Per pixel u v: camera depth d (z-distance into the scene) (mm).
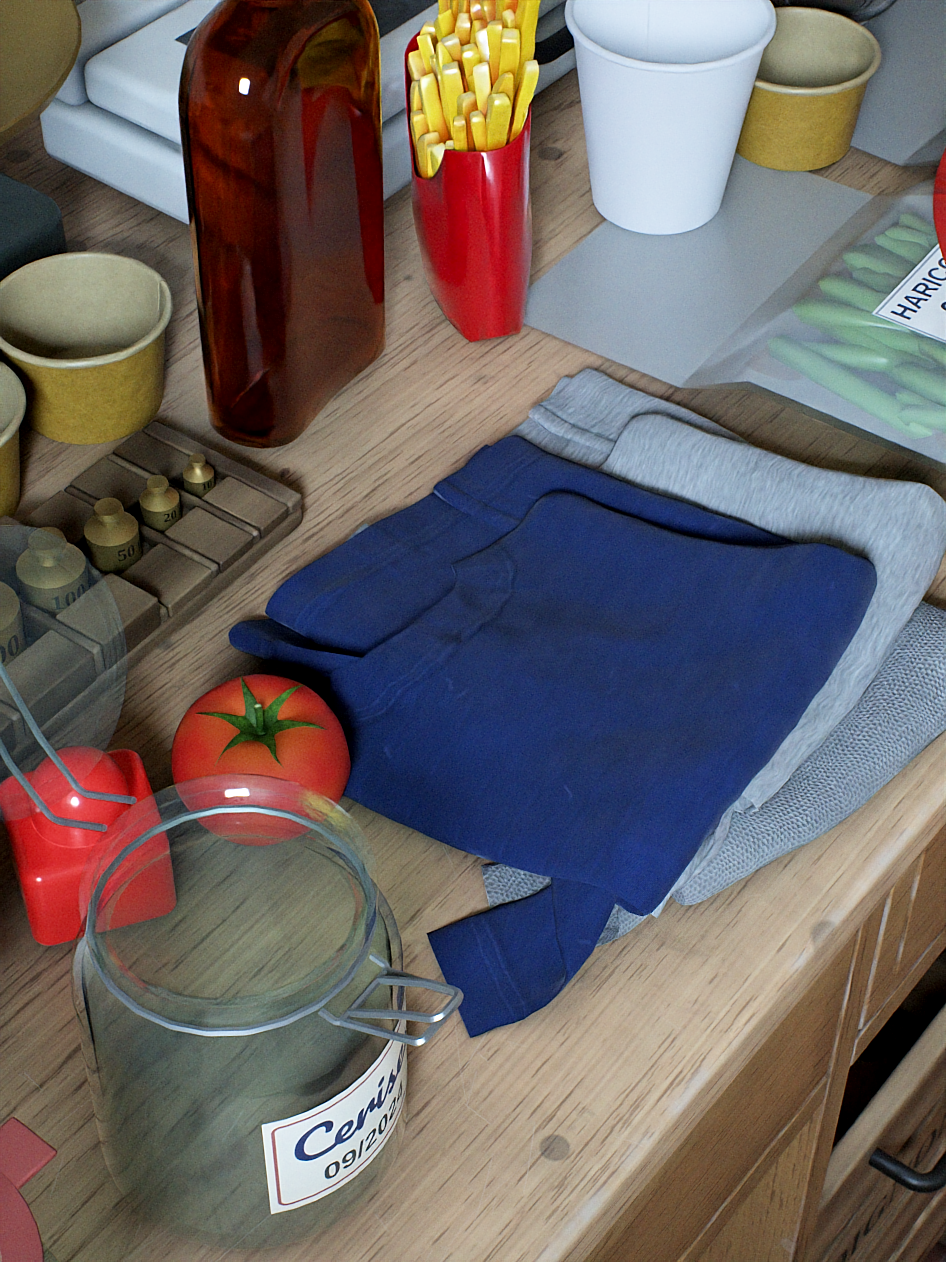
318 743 731
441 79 899
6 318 902
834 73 1059
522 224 910
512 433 906
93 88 984
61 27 869
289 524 858
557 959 716
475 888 743
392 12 1009
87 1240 650
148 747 786
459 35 898
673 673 773
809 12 1048
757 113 1020
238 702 739
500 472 876
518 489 868
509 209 896
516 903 732
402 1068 645
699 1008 709
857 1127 1264
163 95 961
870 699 783
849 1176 1247
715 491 851
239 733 730
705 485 854
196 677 810
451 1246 650
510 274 922
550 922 726
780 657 759
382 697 776
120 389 883
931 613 804
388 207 1019
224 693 743
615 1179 667
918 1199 1463
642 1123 679
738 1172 864
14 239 914
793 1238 1009
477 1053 697
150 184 994
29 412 899
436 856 752
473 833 744
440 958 719
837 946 748
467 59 882
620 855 713
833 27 1048
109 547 822
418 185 923
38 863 699
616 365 939
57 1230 652
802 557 782
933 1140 1407
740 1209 1024
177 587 820
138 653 809
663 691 768
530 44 866
